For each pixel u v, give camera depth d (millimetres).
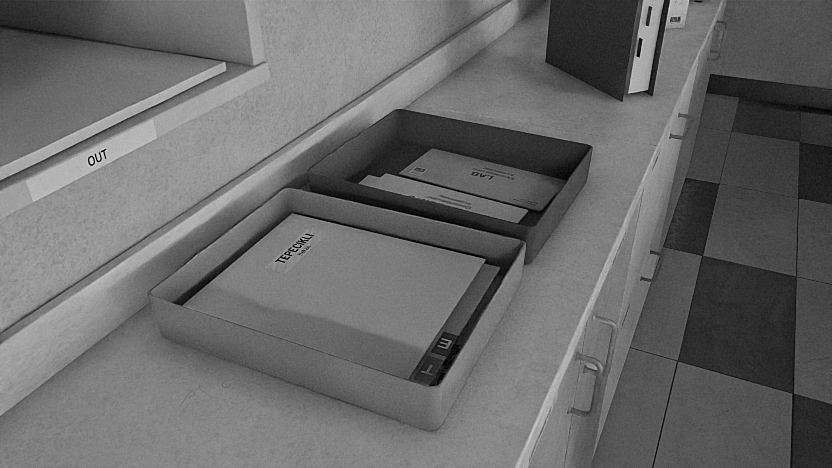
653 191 1399
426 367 662
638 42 1265
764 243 2515
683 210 2727
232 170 901
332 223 879
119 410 651
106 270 727
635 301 1677
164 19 430
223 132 867
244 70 410
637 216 1198
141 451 609
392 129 1133
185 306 736
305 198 897
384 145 1121
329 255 816
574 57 1411
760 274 2350
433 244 841
